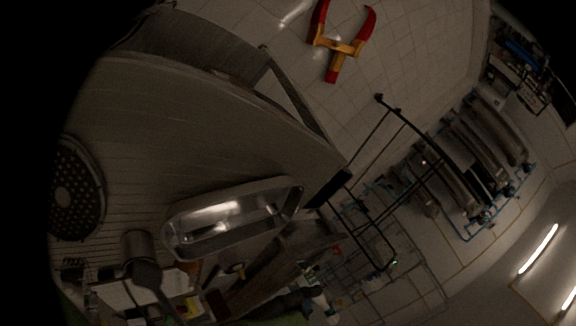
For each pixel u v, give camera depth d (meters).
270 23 0.398
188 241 0.236
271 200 0.305
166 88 0.069
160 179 0.131
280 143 0.216
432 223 2.846
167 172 0.133
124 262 0.111
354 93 1.116
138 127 0.072
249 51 0.378
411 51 0.859
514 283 1.307
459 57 1.015
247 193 0.203
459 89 1.577
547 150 1.045
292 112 1.004
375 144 2.051
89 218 0.058
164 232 0.147
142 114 0.067
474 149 1.857
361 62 0.855
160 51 0.155
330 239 0.761
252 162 0.214
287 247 0.524
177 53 0.211
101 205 0.069
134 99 0.050
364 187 2.777
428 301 2.865
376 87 1.151
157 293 0.077
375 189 3.299
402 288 3.142
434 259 2.833
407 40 0.736
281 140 0.212
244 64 0.417
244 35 0.399
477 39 0.600
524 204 1.770
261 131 0.180
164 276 0.259
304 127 0.264
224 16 0.251
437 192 2.771
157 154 0.108
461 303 2.163
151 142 0.094
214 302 0.531
